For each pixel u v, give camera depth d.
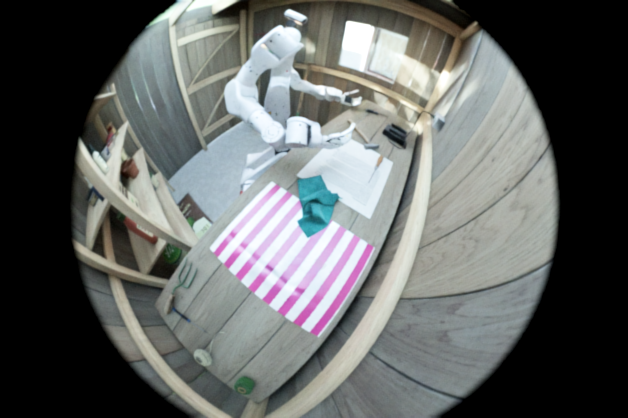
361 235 0.568
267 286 0.444
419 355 0.110
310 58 1.189
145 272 0.375
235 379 0.235
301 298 0.439
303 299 0.439
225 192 1.586
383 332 0.235
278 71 0.572
